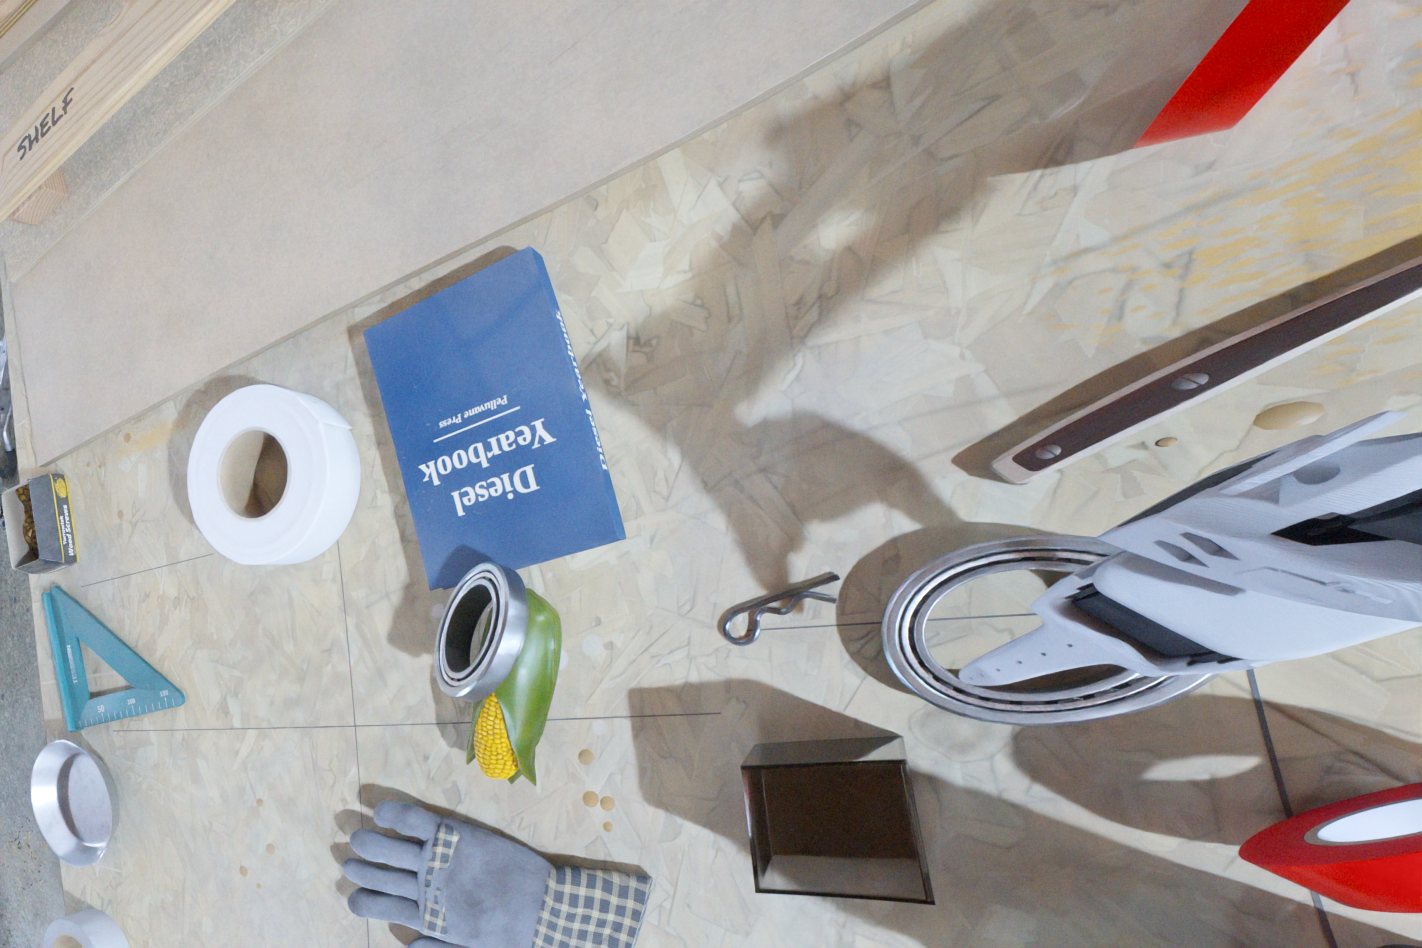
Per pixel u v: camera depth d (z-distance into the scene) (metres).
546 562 0.571
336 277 0.668
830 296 0.423
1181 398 0.339
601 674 0.546
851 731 0.432
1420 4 0.321
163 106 0.779
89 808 0.976
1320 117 0.330
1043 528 0.373
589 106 0.497
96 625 0.942
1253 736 0.343
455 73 0.564
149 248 0.829
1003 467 0.371
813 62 0.413
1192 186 0.345
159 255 0.819
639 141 0.478
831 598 0.432
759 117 0.439
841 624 0.432
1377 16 0.325
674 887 0.513
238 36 0.699
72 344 0.934
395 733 0.680
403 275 0.621
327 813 0.738
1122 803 0.364
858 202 0.411
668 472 0.500
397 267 0.624
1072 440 0.357
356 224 0.647
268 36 0.675
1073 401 0.364
